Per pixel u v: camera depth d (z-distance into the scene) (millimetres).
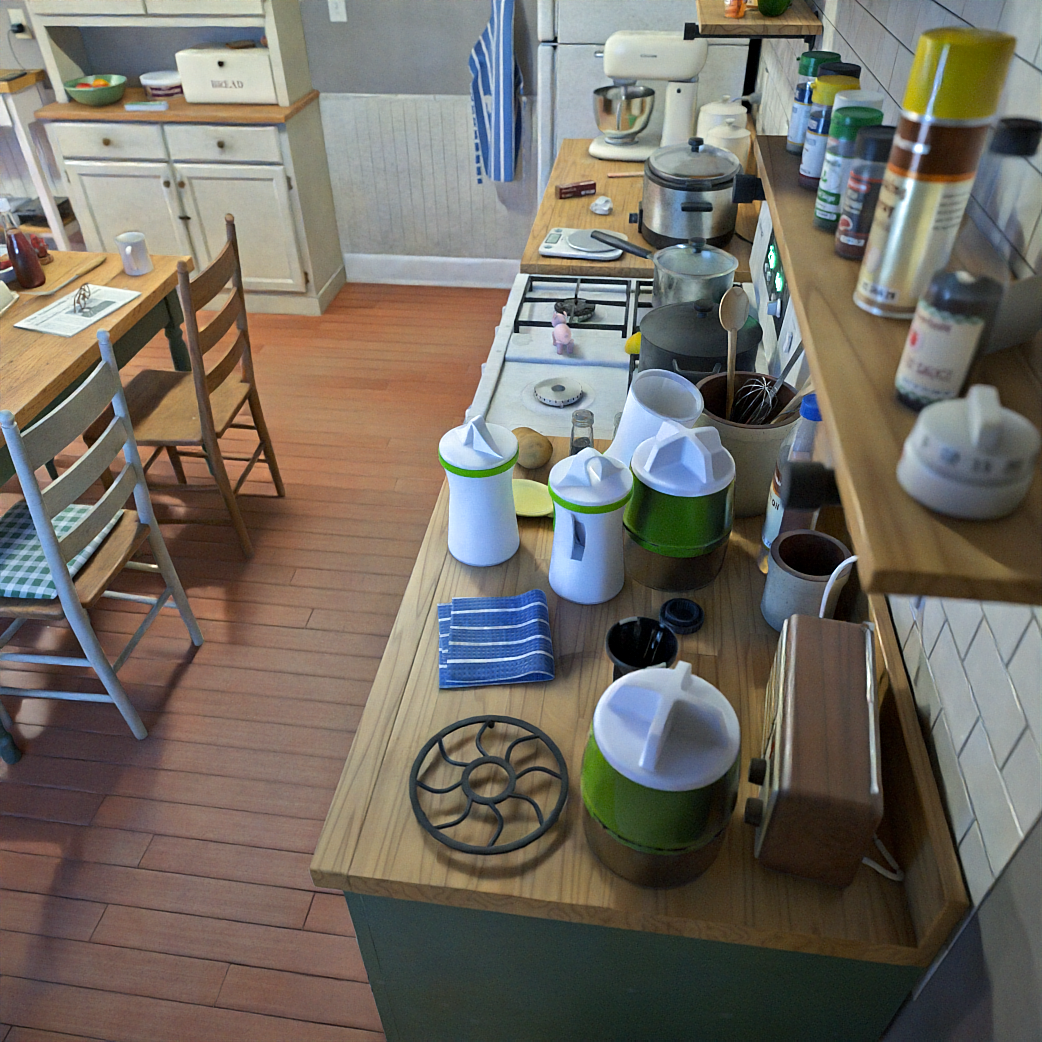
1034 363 638
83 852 1896
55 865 1873
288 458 3083
